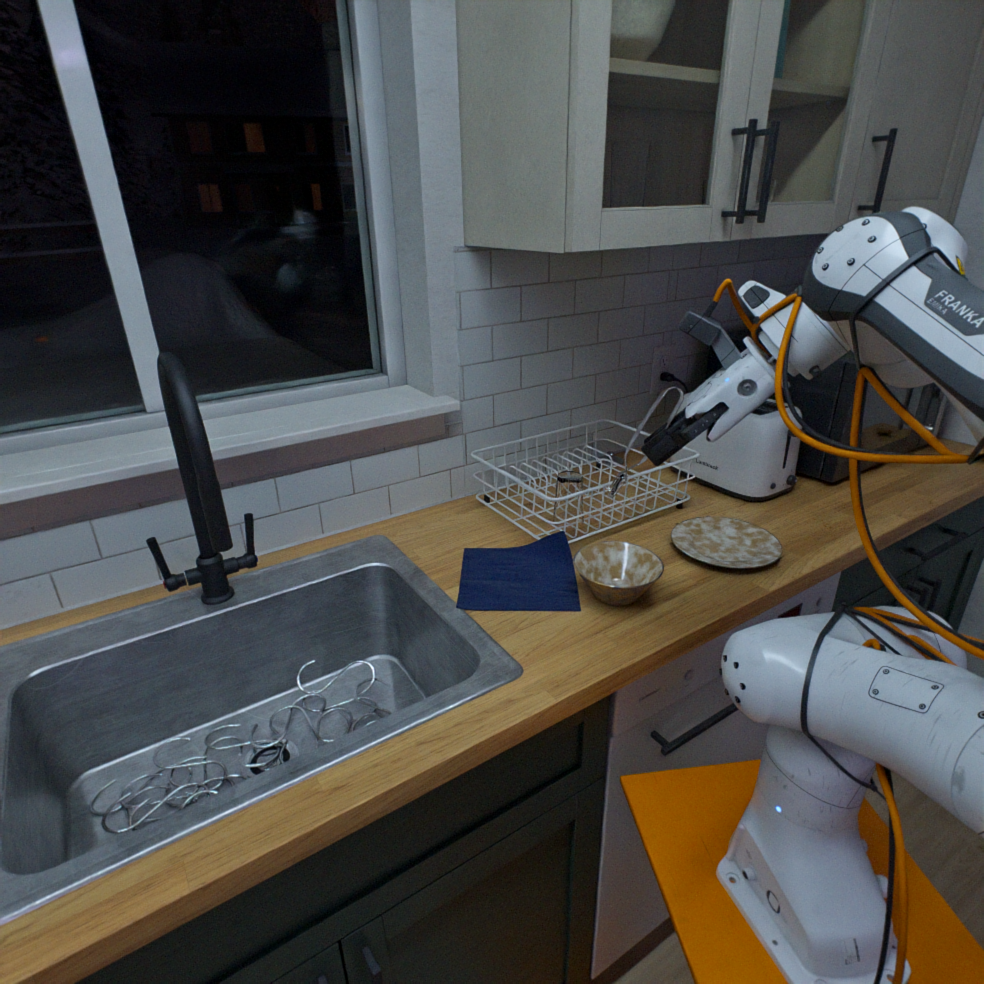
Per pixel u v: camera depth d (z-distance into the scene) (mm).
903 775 543
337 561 1185
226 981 719
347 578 1160
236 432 1135
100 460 1022
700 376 1754
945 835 1651
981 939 1422
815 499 1394
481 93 1077
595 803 1035
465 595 1077
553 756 937
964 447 1660
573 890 1095
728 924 759
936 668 550
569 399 1518
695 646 995
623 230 1027
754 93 1080
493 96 1052
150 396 1150
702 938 745
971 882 1538
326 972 809
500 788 892
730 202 1137
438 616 1032
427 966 944
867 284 512
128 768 1008
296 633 1135
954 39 1345
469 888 934
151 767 1009
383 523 1328
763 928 745
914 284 485
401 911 851
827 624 644
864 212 1369
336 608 1165
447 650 1028
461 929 960
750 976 708
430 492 1388
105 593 1088
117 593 1098
